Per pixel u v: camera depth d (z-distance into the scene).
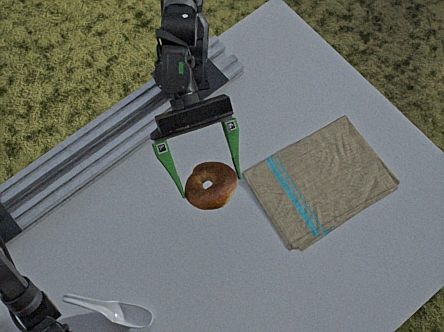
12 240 1.430
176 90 1.087
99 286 1.404
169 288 1.403
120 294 1.398
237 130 1.182
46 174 1.464
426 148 1.532
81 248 1.435
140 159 1.517
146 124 1.508
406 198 1.485
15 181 1.451
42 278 1.410
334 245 1.442
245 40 1.641
